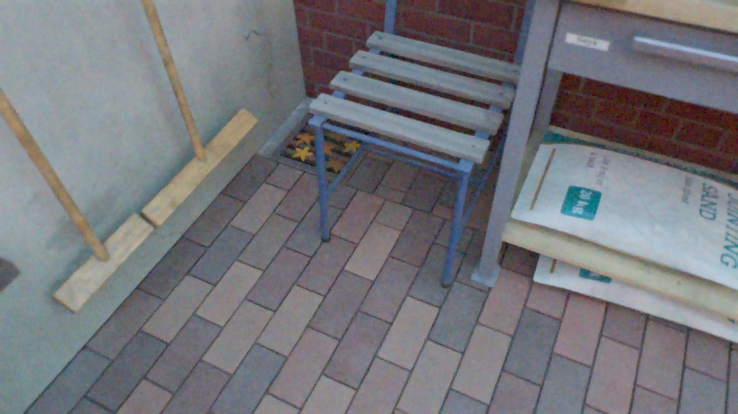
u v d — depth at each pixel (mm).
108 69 1230
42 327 1293
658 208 1305
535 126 1644
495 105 1355
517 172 1214
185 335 1450
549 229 1397
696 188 1344
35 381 1327
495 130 1274
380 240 1639
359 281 1546
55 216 1226
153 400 1337
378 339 1427
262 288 1539
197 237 1665
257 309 1495
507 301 1492
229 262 1602
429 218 1691
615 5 852
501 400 1314
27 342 1267
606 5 858
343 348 1413
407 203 1733
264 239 1654
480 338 1422
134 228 1360
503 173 1232
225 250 1631
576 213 1320
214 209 1738
